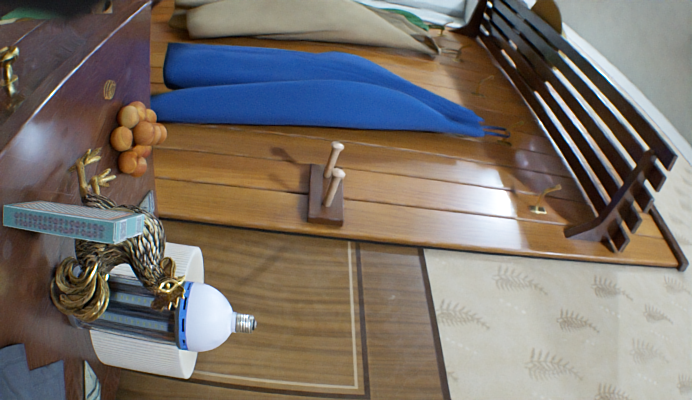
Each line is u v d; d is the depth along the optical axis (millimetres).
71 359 350
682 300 831
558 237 884
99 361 427
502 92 1389
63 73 302
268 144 933
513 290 772
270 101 923
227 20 1245
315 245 769
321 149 953
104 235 242
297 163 902
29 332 268
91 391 383
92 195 320
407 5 2808
